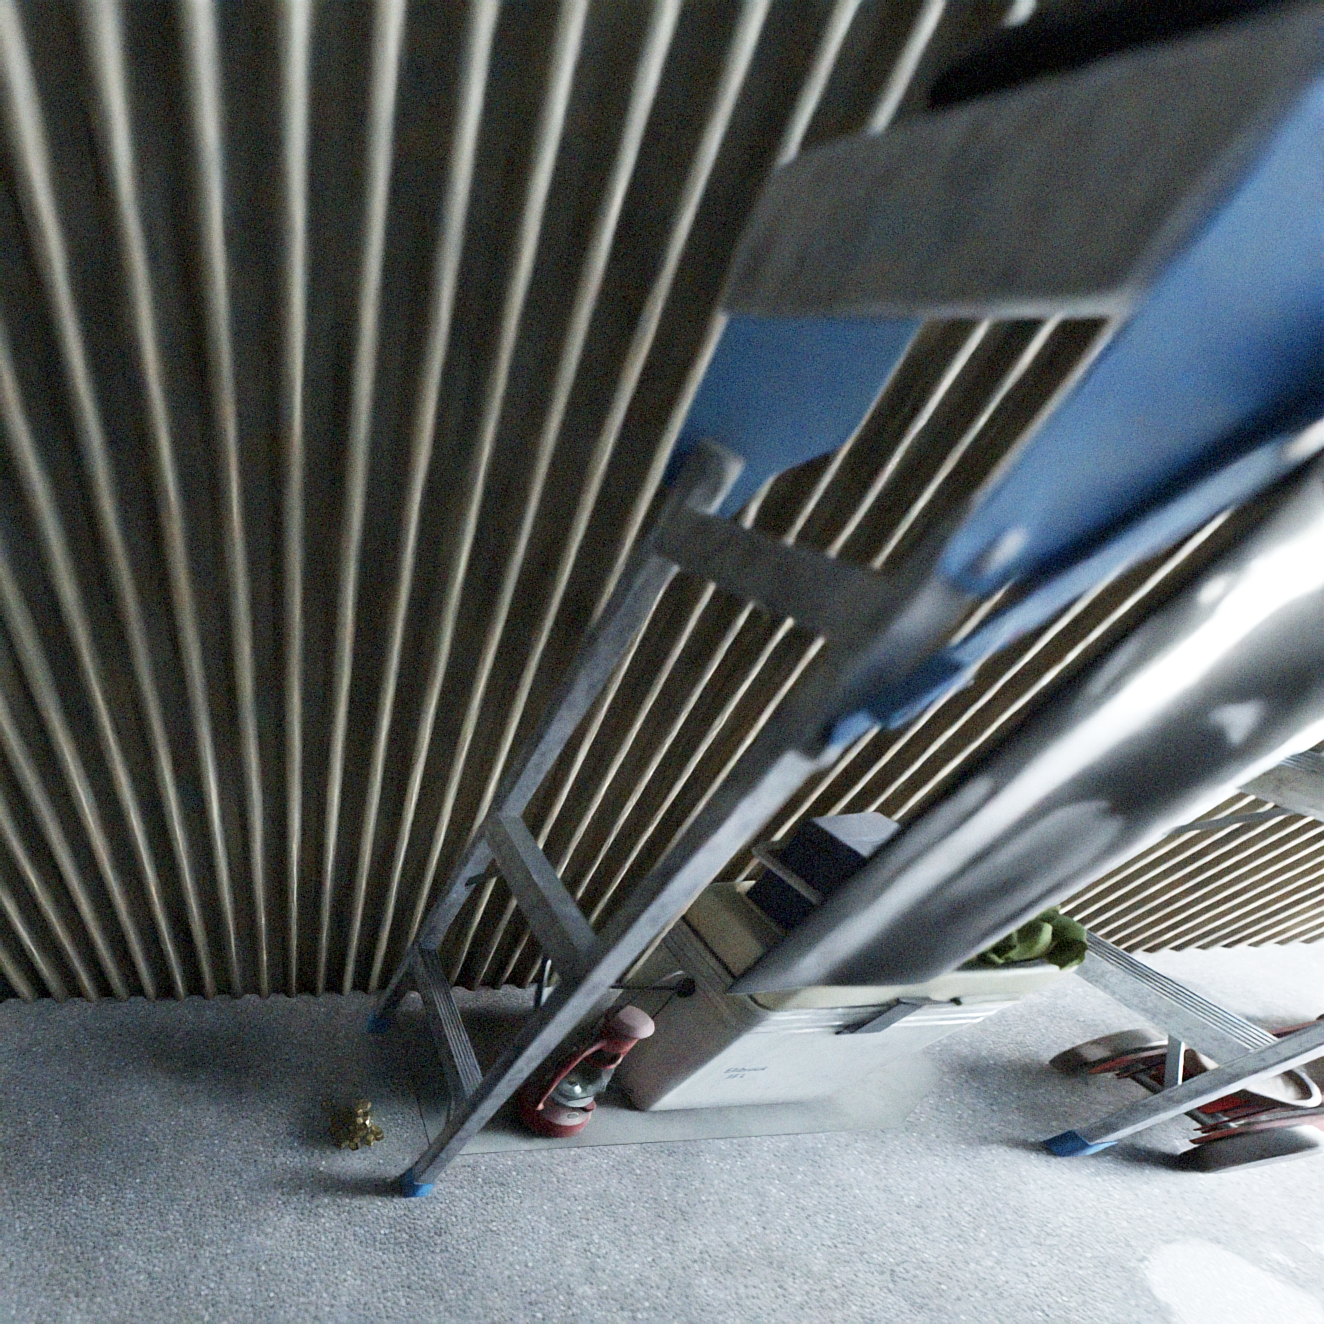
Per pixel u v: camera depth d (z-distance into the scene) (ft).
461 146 1.337
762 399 1.372
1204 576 0.962
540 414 1.649
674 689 2.329
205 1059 3.210
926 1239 2.811
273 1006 3.528
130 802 2.392
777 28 1.330
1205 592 0.981
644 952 3.626
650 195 1.448
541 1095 2.756
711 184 1.452
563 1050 3.433
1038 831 1.394
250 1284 2.421
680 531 1.419
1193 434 0.847
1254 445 0.853
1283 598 1.037
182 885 2.756
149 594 1.880
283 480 1.673
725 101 1.349
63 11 1.221
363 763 2.380
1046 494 0.870
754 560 1.230
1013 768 1.198
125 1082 3.066
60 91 1.277
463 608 2.004
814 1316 2.532
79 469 1.641
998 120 0.849
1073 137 0.781
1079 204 0.772
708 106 1.351
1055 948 2.281
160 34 1.245
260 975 3.373
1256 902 3.987
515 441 1.712
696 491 1.412
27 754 2.227
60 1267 2.420
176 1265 2.452
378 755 2.326
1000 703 2.581
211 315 1.454
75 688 2.072
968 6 1.352
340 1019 3.496
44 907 2.792
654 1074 2.997
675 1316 2.478
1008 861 1.459
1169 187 0.709
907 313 1.308
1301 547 0.959
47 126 1.301
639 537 1.925
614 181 1.396
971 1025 3.796
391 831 2.670
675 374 1.646
